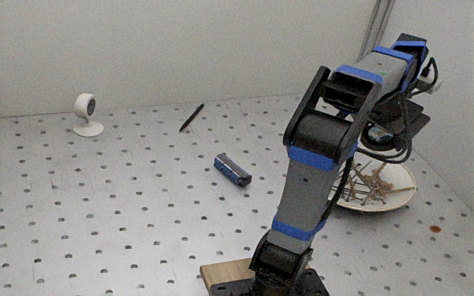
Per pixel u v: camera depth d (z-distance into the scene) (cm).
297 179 79.8
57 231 110.1
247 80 146.8
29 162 124.4
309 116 73.3
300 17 136.4
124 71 134.7
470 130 120.9
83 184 121.4
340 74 79.2
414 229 119.0
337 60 149.8
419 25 130.2
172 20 127.8
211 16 129.7
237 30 134.4
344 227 117.7
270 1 130.9
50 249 106.6
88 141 131.7
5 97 131.5
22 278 101.1
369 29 143.6
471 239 118.3
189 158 130.2
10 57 124.3
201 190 122.4
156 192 120.8
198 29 131.4
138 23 126.2
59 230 110.4
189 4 126.0
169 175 125.2
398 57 87.7
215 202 120.0
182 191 121.7
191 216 116.3
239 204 120.2
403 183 125.2
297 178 79.6
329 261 110.3
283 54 143.5
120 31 126.5
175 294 101.3
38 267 103.2
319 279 103.2
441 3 122.3
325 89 73.5
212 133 138.1
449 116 126.2
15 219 111.5
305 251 91.0
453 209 124.8
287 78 149.9
